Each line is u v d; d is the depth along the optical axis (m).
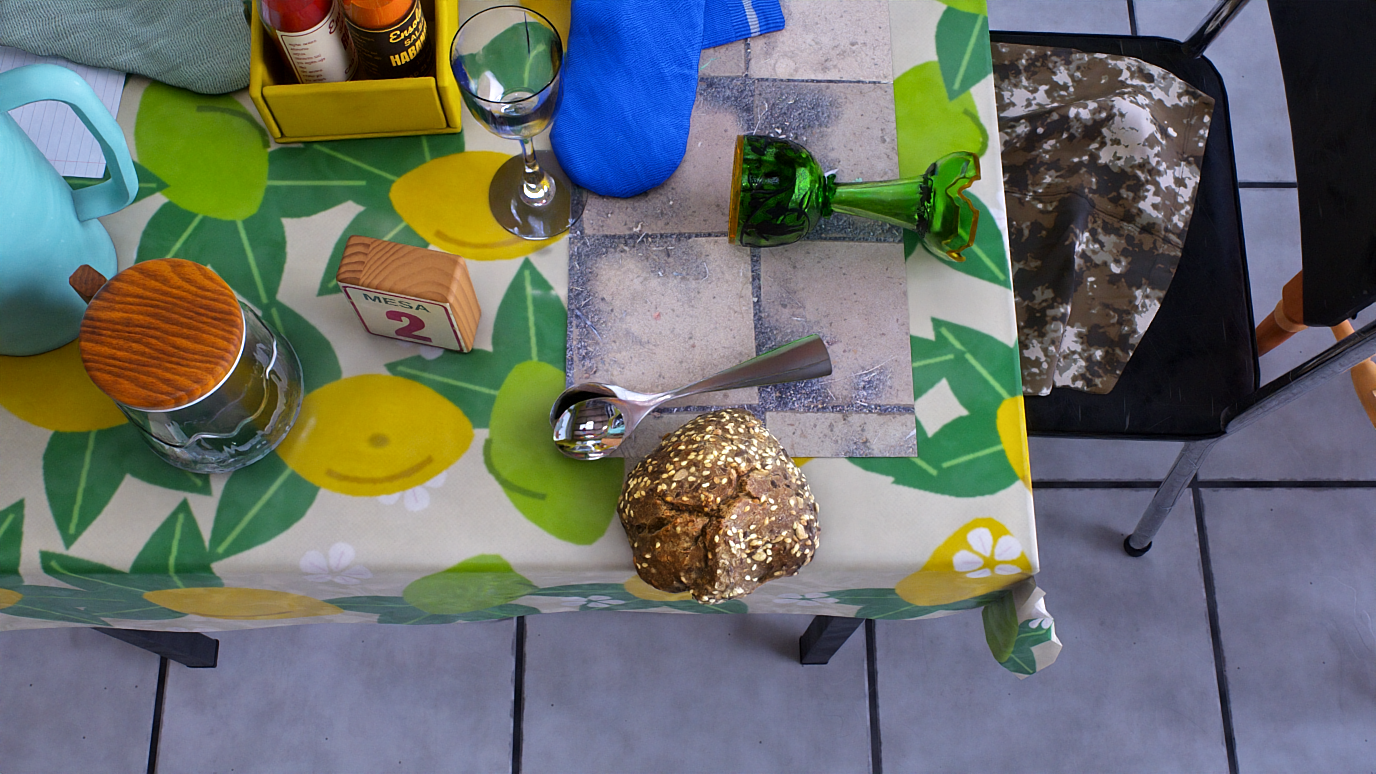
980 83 0.919
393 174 0.887
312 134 0.883
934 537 0.816
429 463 0.824
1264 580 1.574
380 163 0.890
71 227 0.788
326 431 0.829
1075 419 1.157
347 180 0.885
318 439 0.827
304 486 0.818
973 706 1.520
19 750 1.483
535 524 0.813
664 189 0.887
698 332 0.855
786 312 0.860
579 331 0.853
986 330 0.860
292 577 0.813
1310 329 1.679
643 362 0.847
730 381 0.826
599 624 1.541
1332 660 1.545
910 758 1.500
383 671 1.519
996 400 0.845
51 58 0.910
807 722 1.510
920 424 0.839
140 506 0.811
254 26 0.850
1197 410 1.160
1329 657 1.546
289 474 0.820
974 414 0.842
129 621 0.902
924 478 0.827
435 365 0.845
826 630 1.301
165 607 0.865
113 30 0.904
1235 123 1.772
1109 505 1.600
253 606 0.873
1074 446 1.622
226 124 0.897
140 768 1.479
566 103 0.899
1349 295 0.948
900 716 1.515
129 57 0.900
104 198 0.801
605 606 0.913
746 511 0.779
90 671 1.512
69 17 0.898
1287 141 1.765
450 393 0.839
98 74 0.906
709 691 1.519
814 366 0.844
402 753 1.490
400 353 0.846
